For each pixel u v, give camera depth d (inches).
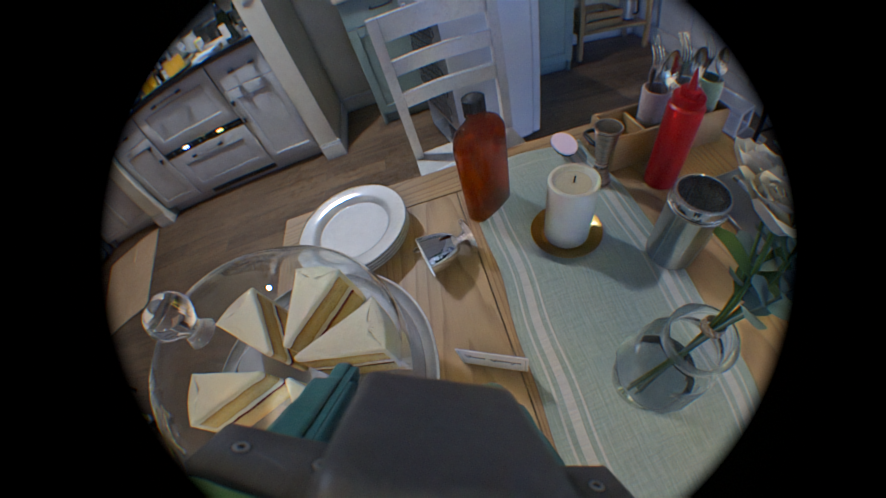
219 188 89.05
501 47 37.29
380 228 21.36
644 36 85.33
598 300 16.16
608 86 78.03
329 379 4.66
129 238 91.52
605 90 77.15
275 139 79.05
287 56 62.20
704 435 11.31
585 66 86.64
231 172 82.78
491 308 17.30
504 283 17.97
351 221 22.48
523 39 53.32
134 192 75.62
